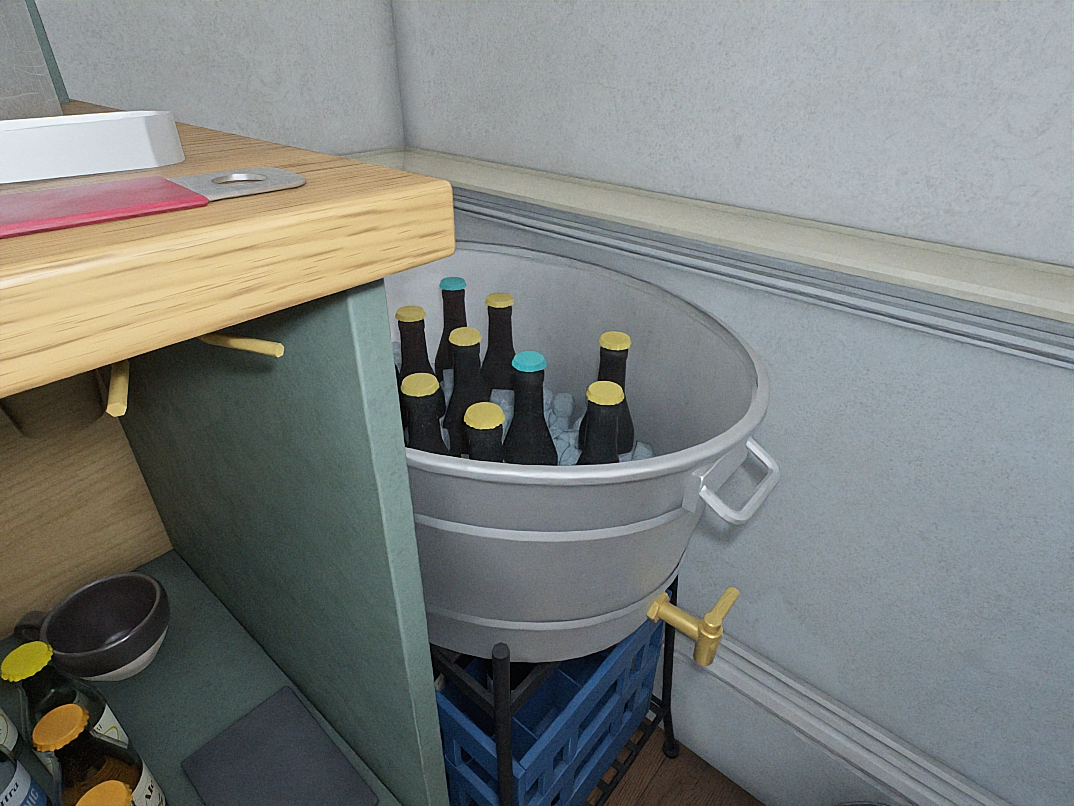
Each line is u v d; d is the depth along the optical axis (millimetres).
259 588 554
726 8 541
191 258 162
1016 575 572
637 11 593
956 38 449
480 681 878
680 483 422
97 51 585
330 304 258
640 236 669
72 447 645
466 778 671
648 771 947
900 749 726
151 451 626
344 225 195
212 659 640
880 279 516
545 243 788
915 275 499
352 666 456
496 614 496
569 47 656
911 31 464
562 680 833
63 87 419
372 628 391
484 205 814
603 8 614
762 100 552
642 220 643
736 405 517
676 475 412
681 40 577
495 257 781
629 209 655
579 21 636
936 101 471
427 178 224
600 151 682
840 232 548
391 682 410
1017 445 528
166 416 525
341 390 284
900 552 638
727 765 930
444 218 226
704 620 528
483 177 779
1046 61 423
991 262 483
